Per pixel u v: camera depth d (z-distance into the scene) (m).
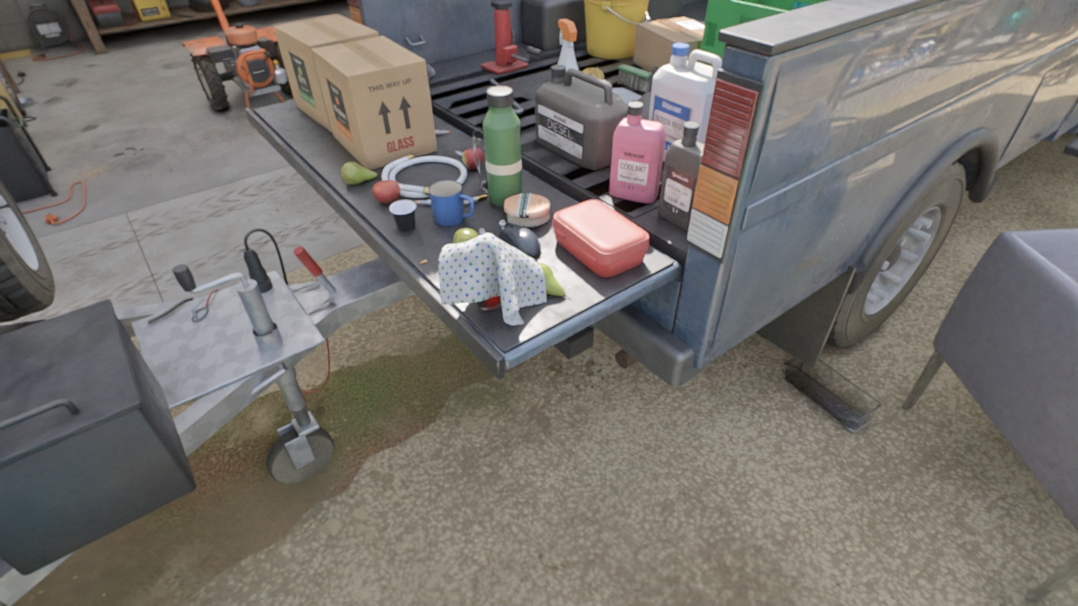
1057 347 1.397
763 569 1.602
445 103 2.035
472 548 1.661
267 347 1.496
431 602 1.548
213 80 3.996
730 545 1.656
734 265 1.224
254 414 2.047
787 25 1.001
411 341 2.327
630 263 1.273
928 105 1.438
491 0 2.417
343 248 2.846
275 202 3.203
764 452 1.898
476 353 1.142
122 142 3.844
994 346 1.586
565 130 1.627
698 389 2.114
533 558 1.636
